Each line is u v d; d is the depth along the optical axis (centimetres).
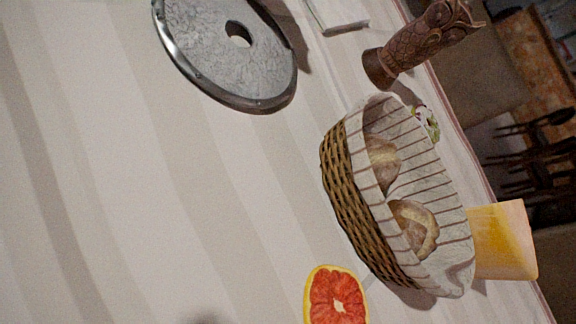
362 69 45.0
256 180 25.2
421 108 50.8
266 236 23.9
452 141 60.3
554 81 479.1
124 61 21.1
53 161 16.5
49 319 14.4
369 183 24.4
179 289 18.5
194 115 23.4
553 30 706.7
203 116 23.9
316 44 38.8
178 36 23.8
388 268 27.8
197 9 25.7
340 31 44.5
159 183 19.9
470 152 63.4
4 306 13.6
